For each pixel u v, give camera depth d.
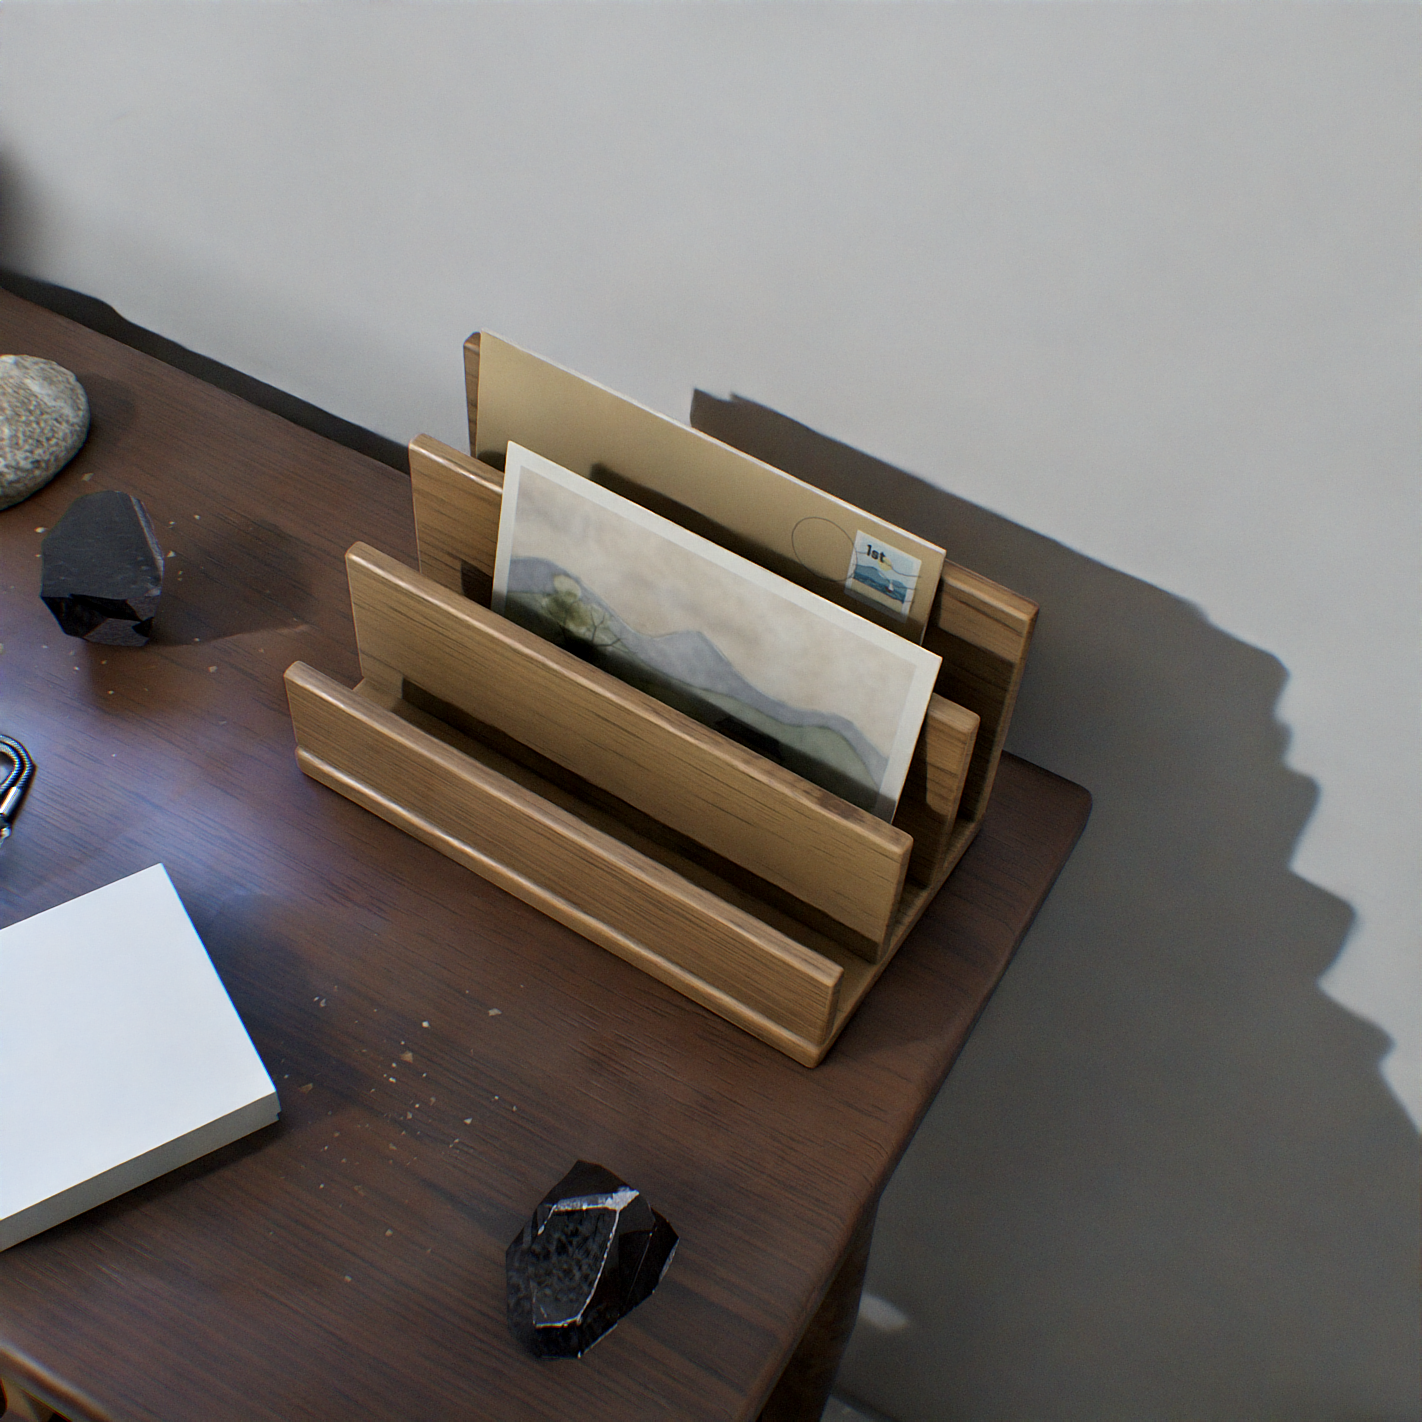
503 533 0.631
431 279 0.732
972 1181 1.002
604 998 0.625
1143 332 0.587
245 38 0.694
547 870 0.624
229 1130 0.583
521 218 0.686
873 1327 1.190
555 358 0.728
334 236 0.743
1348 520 0.596
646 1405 0.549
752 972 0.595
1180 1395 1.049
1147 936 0.788
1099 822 0.754
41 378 0.747
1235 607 0.643
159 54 0.722
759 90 0.596
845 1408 1.281
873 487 0.690
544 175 0.666
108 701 0.687
